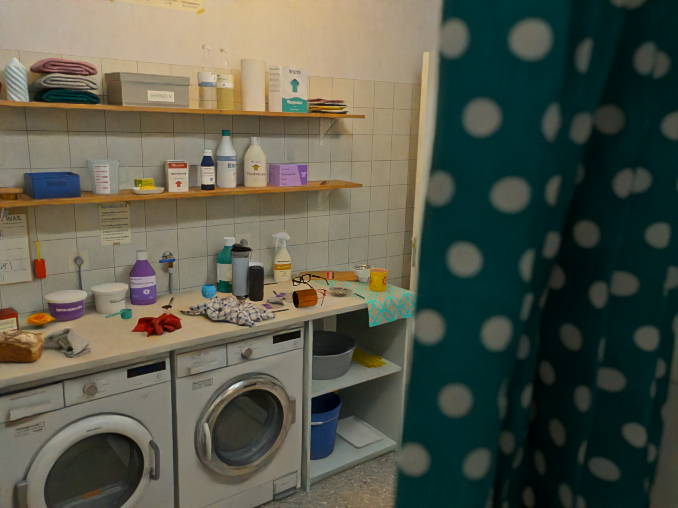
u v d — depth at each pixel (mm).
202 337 2356
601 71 418
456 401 391
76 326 2431
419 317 388
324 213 3427
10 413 2011
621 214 465
